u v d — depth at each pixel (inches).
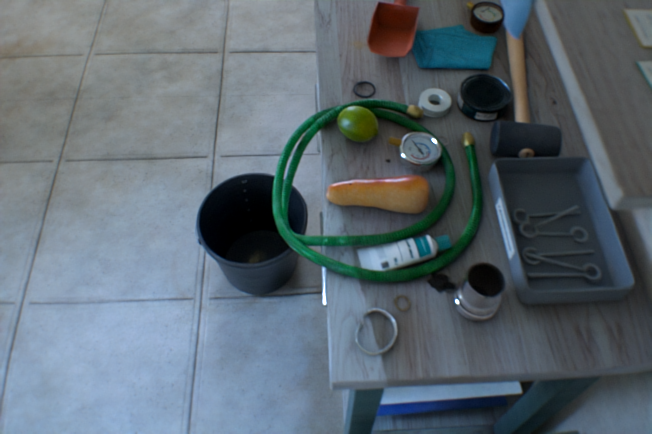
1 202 72.78
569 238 34.41
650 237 32.33
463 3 46.98
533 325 31.37
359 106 38.69
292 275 67.84
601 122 19.02
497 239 34.39
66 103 82.56
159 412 58.81
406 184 33.86
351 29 44.91
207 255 69.16
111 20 92.94
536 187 36.48
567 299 31.50
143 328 63.86
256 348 62.83
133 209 72.64
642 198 17.49
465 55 43.07
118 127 80.22
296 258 64.96
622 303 32.20
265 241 70.15
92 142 78.61
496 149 36.70
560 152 38.30
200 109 82.48
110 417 58.34
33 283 66.57
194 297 66.09
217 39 90.96
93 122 80.64
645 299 32.35
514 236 32.50
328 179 36.62
